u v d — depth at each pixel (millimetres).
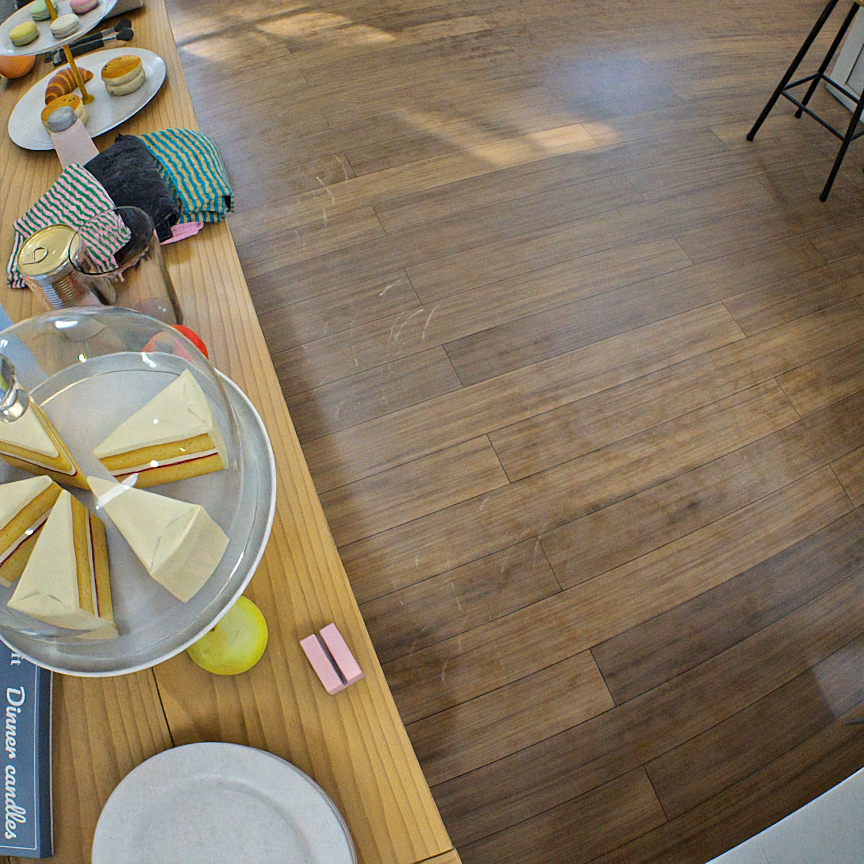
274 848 469
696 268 1721
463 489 1446
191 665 563
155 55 971
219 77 2166
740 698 1224
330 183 1878
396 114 2023
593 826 1127
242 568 491
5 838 461
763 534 1381
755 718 1203
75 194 740
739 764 1163
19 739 502
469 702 1245
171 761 488
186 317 734
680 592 1331
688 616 1307
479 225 1791
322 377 1579
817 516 1395
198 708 546
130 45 1024
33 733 505
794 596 1314
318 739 535
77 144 795
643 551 1374
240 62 2206
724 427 1502
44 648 463
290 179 1892
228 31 2323
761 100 2103
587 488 1441
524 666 1274
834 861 869
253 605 548
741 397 1538
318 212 1825
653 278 1704
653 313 1651
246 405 550
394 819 504
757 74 2186
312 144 1963
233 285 753
